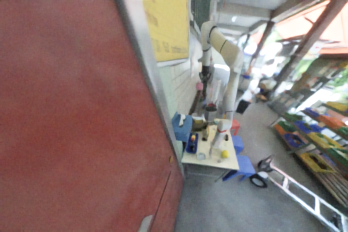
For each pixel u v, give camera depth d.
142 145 0.190
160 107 0.232
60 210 0.082
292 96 2.935
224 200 1.132
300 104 2.744
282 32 4.604
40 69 0.062
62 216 0.084
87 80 0.088
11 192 0.059
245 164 1.047
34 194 0.067
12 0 0.051
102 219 0.125
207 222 0.968
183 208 1.033
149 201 0.272
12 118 0.056
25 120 0.060
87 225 0.107
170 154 0.417
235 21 6.195
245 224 0.988
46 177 0.072
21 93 0.057
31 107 0.061
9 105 0.054
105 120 0.110
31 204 0.067
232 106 0.548
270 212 1.091
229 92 0.509
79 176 0.092
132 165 0.168
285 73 3.206
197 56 0.976
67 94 0.076
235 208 1.084
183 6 0.373
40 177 0.069
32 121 0.062
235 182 1.311
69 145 0.082
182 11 0.370
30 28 0.057
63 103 0.075
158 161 0.283
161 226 0.427
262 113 3.162
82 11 0.081
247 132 2.243
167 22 0.268
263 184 1.157
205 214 1.015
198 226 0.939
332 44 2.928
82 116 0.088
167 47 0.290
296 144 1.759
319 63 2.418
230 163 0.747
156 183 0.304
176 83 0.437
